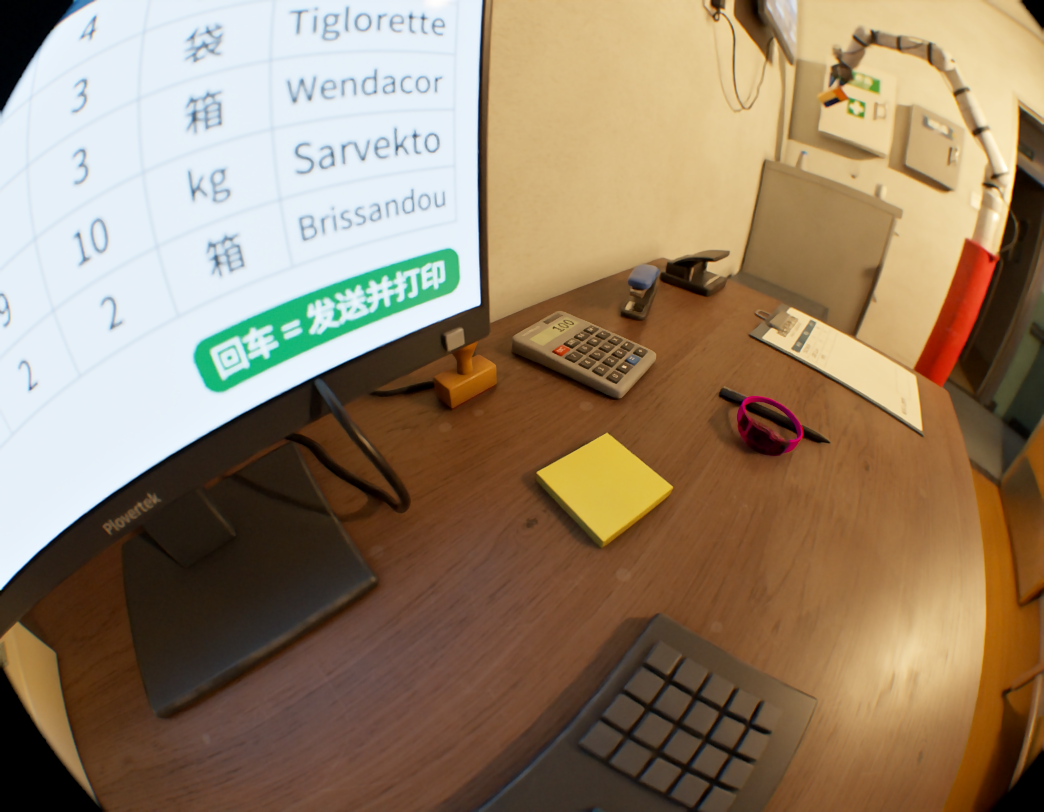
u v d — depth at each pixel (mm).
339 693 145
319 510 234
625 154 550
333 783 98
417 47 121
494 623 197
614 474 285
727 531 253
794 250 1247
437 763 124
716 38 565
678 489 286
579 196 521
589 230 578
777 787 97
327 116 114
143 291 85
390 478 184
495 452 311
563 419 348
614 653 184
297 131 108
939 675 112
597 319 516
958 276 682
